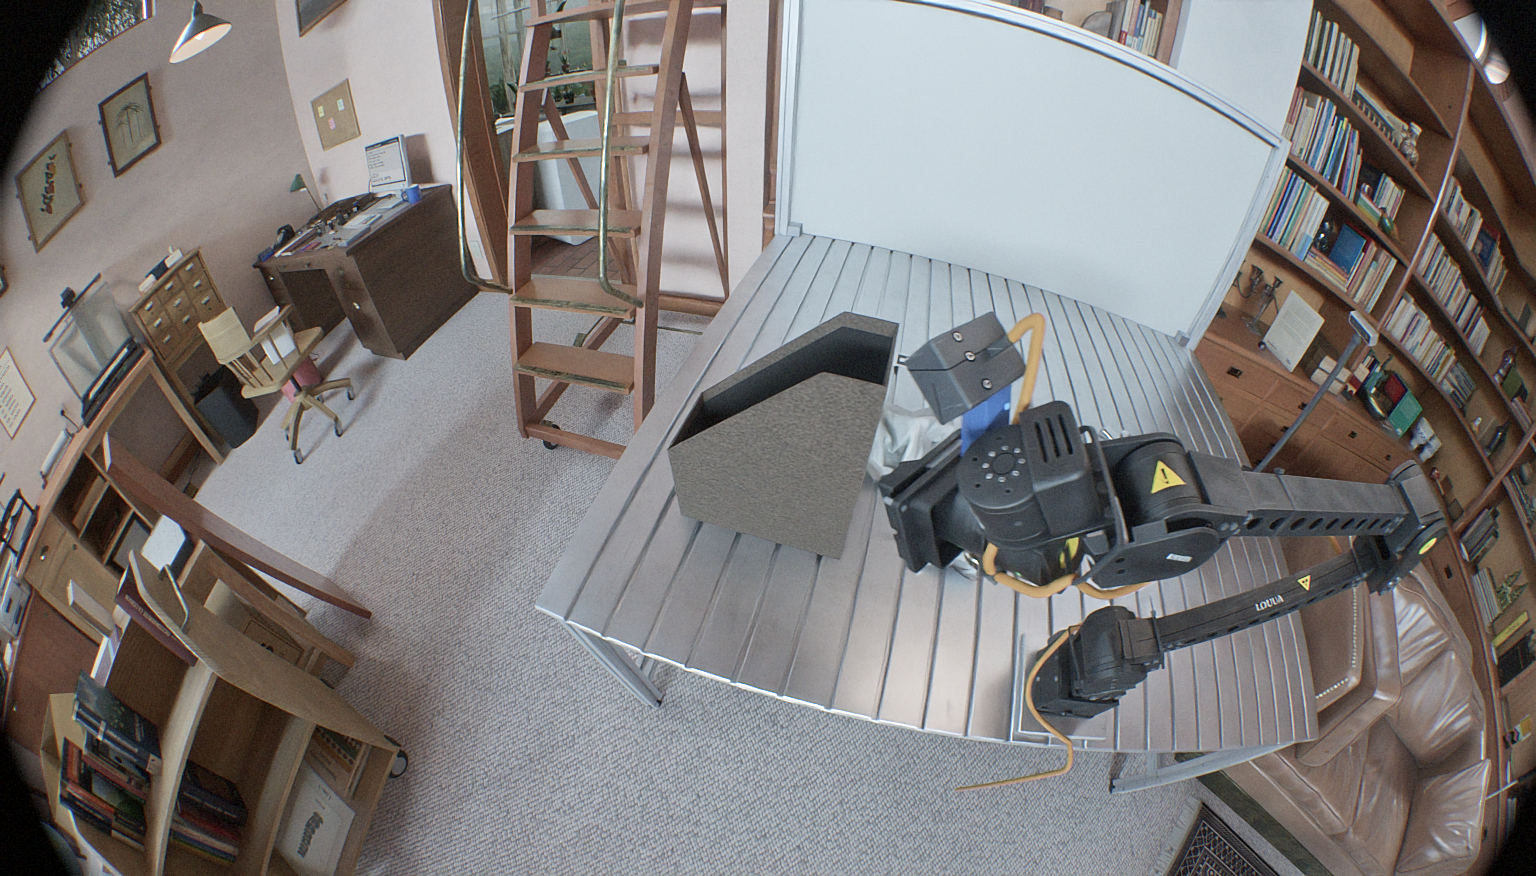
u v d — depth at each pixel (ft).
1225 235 2.916
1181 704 1.598
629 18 4.251
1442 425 2.549
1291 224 2.750
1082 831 2.862
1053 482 0.677
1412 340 2.325
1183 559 0.683
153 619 0.955
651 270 4.059
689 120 3.861
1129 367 3.411
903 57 3.004
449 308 7.643
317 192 6.920
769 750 3.561
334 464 5.252
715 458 1.883
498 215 7.400
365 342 6.659
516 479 5.314
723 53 4.075
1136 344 3.700
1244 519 0.620
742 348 3.204
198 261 3.761
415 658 3.707
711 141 5.480
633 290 4.346
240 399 5.213
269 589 3.154
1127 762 3.241
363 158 6.208
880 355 1.742
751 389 2.068
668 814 3.130
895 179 3.874
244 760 1.613
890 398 2.990
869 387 1.403
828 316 3.515
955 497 1.037
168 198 2.775
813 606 2.024
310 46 3.946
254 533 4.244
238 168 4.350
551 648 4.017
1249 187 2.466
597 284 4.436
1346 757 1.630
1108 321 3.911
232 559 2.645
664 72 3.149
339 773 2.303
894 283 3.938
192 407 4.376
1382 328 2.584
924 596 2.063
